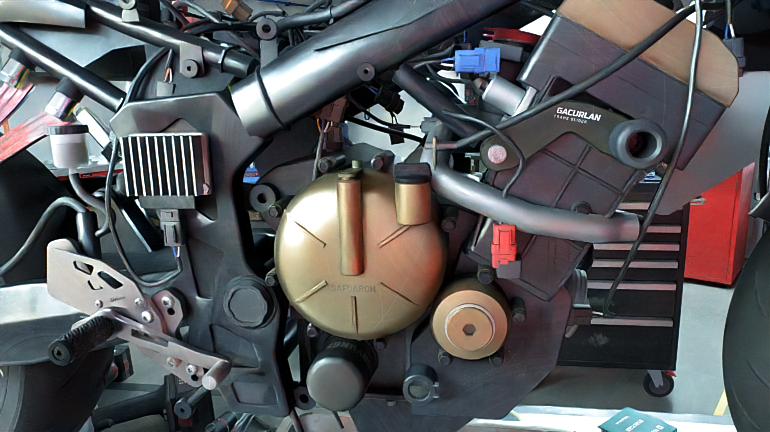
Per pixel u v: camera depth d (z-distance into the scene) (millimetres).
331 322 525
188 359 575
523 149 489
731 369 672
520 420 1017
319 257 509
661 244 2179
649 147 441
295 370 2732
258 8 5511
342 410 592
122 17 588
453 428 641
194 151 537
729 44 495
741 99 790
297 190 593
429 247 500
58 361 520
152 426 1073
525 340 559
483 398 578
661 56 469
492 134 478
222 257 587
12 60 605
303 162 586
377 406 651
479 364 571
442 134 535
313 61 522
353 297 510
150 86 597
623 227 508
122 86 4577
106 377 864
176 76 593
